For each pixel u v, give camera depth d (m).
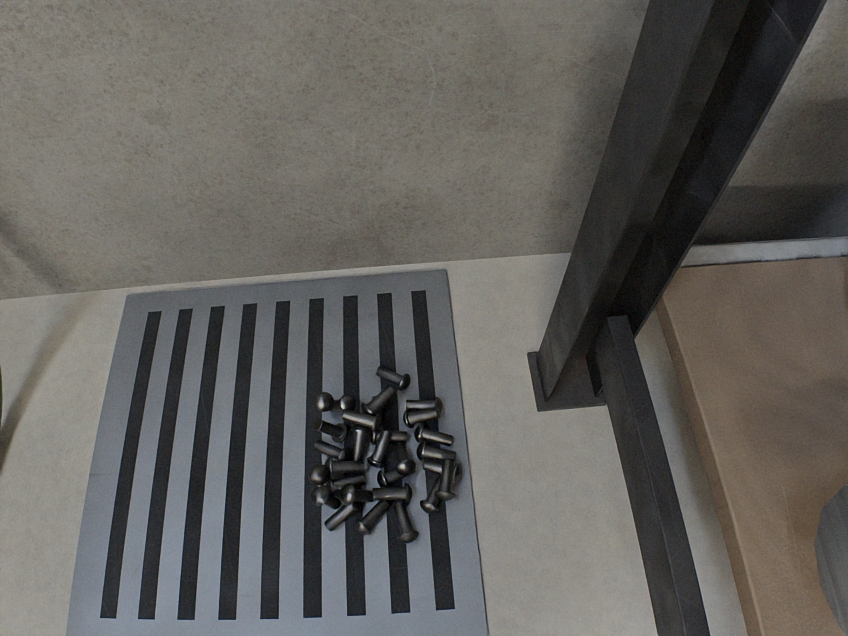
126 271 0.451
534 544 0.352
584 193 0.409
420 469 0.378
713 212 0.436
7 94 0.293
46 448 0.395
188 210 0.395
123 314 0.453
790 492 0.227
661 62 0.177
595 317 0.366
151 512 0.366
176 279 0.466
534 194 0.407
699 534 0.349
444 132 0.352
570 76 0.319
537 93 0.329
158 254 0.435
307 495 0.370
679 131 0.230
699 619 0.217
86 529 0.360
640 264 0.301
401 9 0.277
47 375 0.428
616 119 0.223
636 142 0.206
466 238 0.447
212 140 0.342
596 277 0.267
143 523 0.362
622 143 0.219
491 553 0.350
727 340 0.268
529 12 0.282
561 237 0.454
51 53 0.275
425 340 0.430
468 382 0.414
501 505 0.366
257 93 0.315
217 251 0.438
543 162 0.380
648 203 0.270
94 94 0.302
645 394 0.272
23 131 0.317
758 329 0.270
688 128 0.228
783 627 0.198
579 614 0.328
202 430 0.397
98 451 0.390
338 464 0.365
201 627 0.327
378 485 0.373
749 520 0.222
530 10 0.281
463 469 0.377
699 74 0.204
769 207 0.433
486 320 0.441
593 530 0.354
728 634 0.315
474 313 0.444
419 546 0.351
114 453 0.389
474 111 0.339
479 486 0.373
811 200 0.428
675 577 0.226
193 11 0.267
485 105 0.335
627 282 0.323
